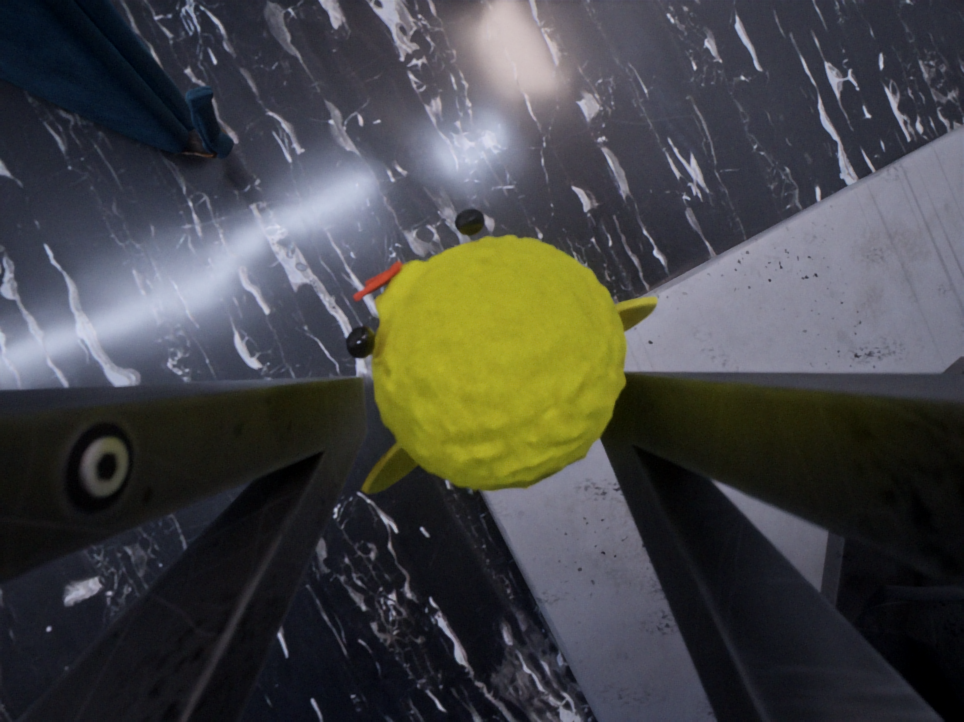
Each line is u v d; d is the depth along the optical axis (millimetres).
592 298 70
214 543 69
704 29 272
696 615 63
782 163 280
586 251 258
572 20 258
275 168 230
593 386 68
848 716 51
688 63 270
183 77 224
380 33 240
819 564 267
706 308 256
